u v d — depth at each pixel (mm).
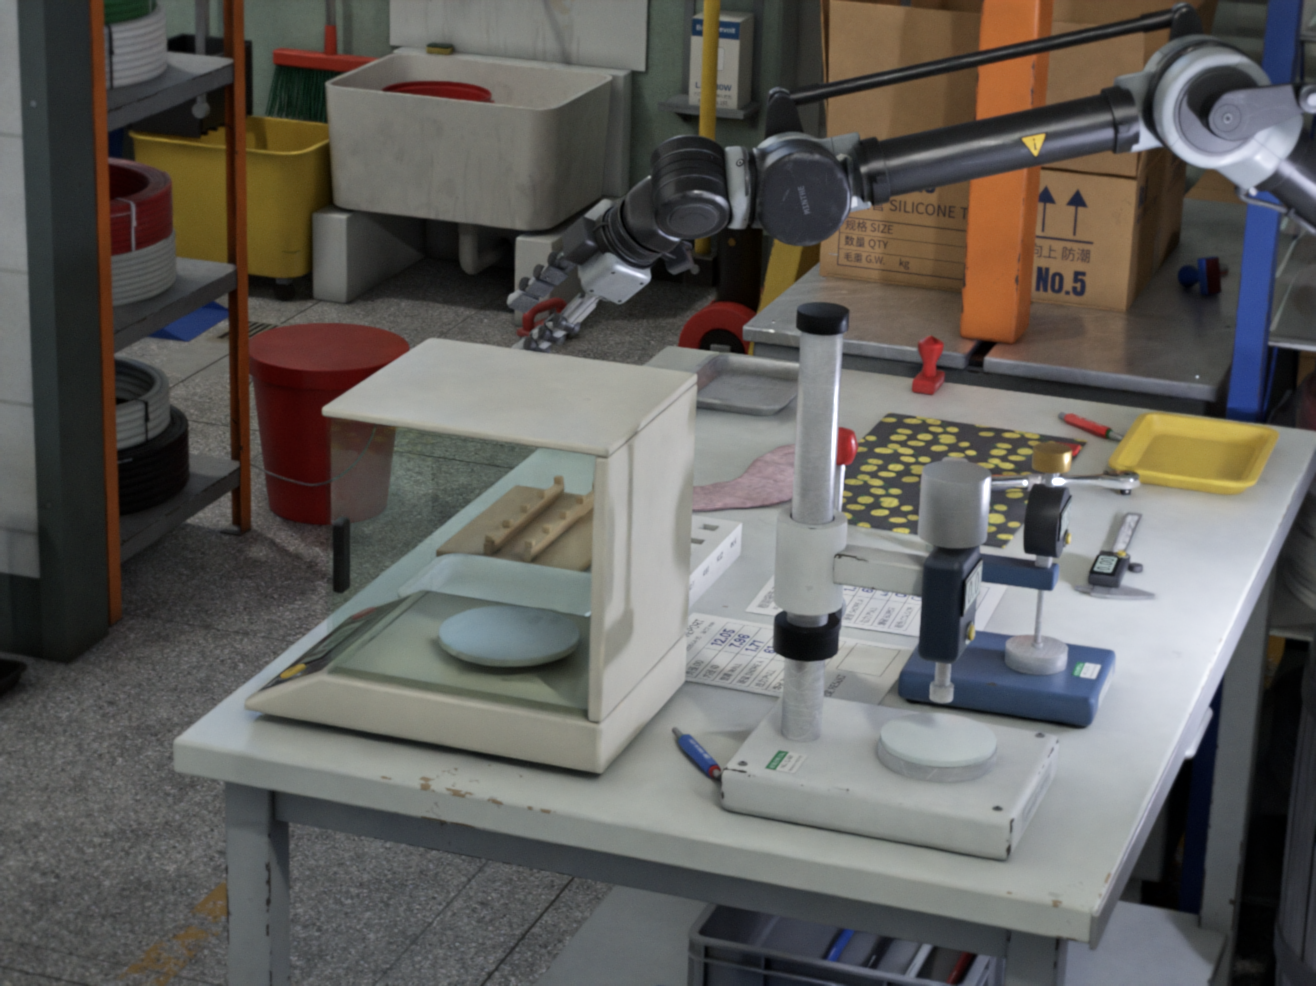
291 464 5084
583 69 6495
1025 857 2265
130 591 4809
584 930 3360
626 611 2364
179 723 4335
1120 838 2301
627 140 6537
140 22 4600
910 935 2290
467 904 3839
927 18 3728
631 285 2876
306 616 4733
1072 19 4081
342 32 6712
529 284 2982
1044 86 3582
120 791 4118
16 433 4431
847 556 2298
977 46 3721
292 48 6765
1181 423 3225
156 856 3938
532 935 3766
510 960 3704
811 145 2801
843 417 3252
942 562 2255
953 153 2810
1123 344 3651
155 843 3973
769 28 6377
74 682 4462
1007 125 2816
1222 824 3363
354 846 3983
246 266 4935
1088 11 4072
